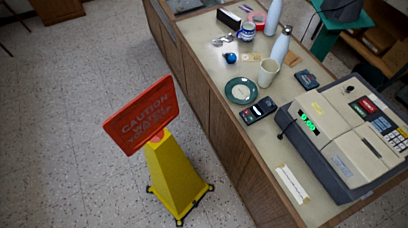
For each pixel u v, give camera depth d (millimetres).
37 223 1640
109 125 625
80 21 2828
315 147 845
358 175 701
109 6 2986
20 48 2583
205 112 1581
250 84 1130
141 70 2400
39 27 2773
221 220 1643
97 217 1658
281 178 896
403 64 1926
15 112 2135
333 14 1512
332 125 784
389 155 714
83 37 2674
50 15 2709
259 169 1038
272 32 1299
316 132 807
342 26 1496
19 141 1979
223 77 1168
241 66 1206
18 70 2409
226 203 1704
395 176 898
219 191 1749
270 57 1124
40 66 2437
